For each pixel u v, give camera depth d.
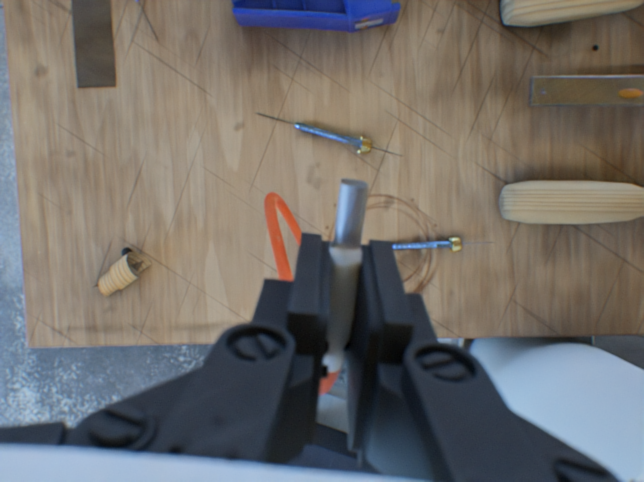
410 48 0.337
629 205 0.313
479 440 0.058
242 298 0.353
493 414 0.063
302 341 0.080
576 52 0.334
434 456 0.059
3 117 1.215
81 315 0.357
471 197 0.343
